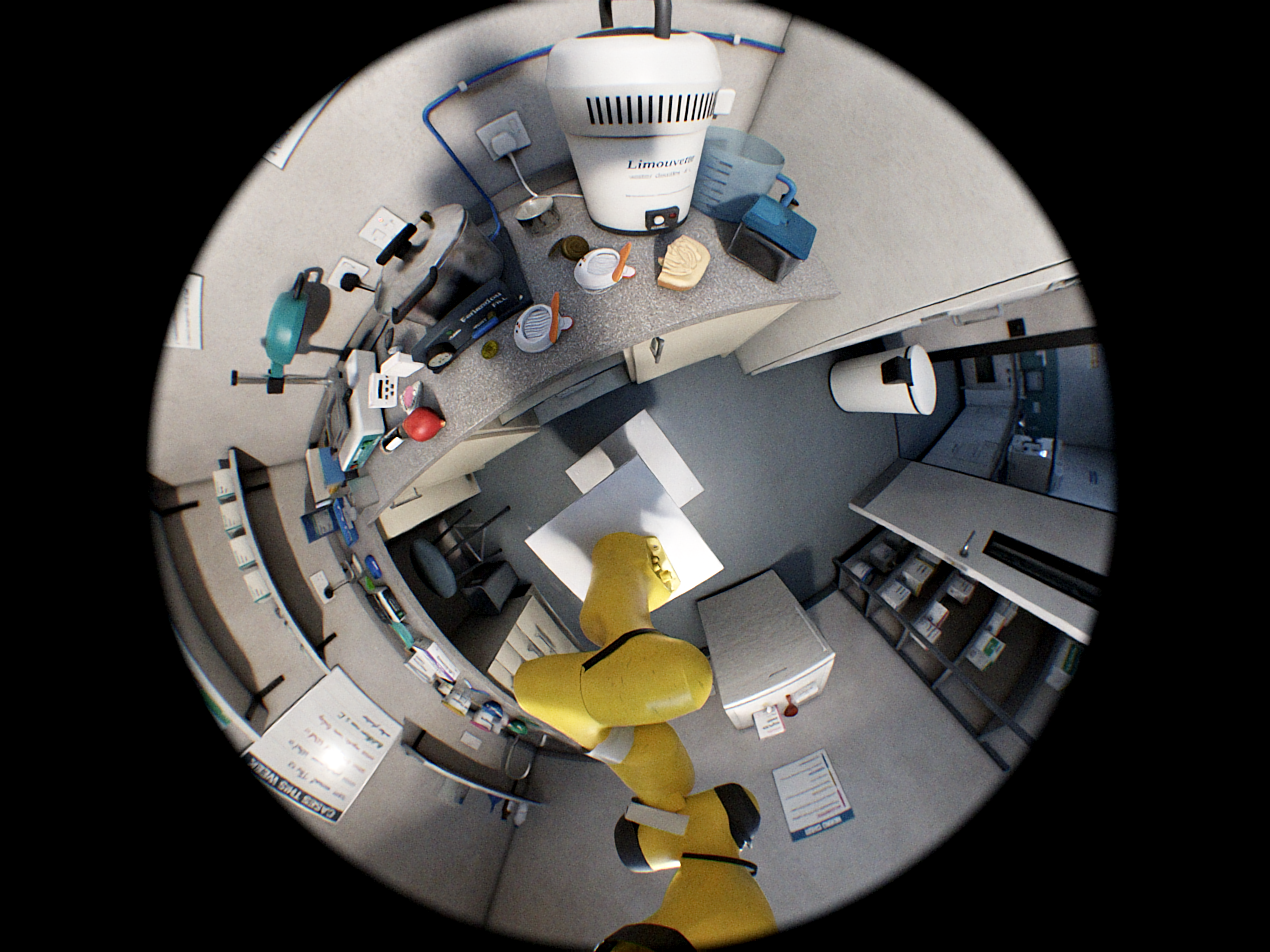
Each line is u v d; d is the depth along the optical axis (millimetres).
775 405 1201
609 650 218
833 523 1324
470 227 166
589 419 1259
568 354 353
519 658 907
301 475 346
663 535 521
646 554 458
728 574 1411
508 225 286
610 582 367
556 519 523
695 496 1318
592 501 511
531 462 1315
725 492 1308
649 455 1272
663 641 221
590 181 162
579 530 526
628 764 128
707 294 323
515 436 925
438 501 920
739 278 310
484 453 903
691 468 1289
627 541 494
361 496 363
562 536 531
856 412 1164
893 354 574
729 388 1198
